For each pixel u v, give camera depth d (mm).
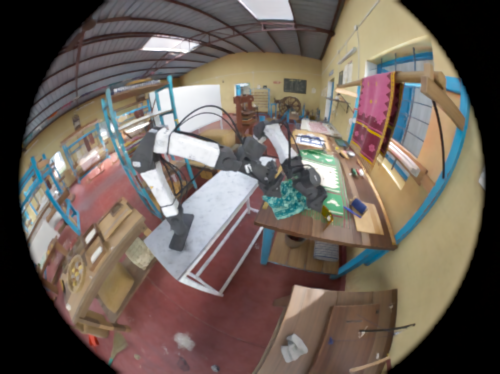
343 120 1862
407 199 404
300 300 352
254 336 560
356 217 568
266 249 849
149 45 1928
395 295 200
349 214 594
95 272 284
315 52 3395
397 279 266
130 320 395
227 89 6919
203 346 437
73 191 1941
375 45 394
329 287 841
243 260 1056
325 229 545
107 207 1592
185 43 2916
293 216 623
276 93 6193
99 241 437
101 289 340
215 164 366
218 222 573
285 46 3581
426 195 249
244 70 5858
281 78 5560
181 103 1689
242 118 3023
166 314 616
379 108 394
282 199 716
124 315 404
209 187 772
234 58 5490
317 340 195
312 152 1149
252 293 892
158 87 1027
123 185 2170
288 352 175
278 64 5095
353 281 671
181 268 389
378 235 453
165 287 841
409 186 399
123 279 559
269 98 6275
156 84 884
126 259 813
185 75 6929
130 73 2974
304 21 1418
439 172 162
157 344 310
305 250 1011
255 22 1878
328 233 525
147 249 857
